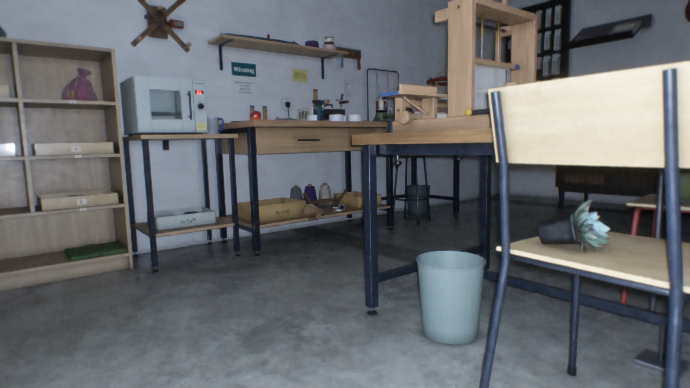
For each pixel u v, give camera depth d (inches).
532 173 207.75
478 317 60.68
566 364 53.79
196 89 103.16
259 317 70.81
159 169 116.53
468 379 50.97
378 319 68.84
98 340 63.76
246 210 116.01
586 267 34.54
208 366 55.45
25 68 96.79
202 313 73.10
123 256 99.64
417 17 172.56
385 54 163.57
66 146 91.81
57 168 101.97
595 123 31.66
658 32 163.72
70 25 101.65
